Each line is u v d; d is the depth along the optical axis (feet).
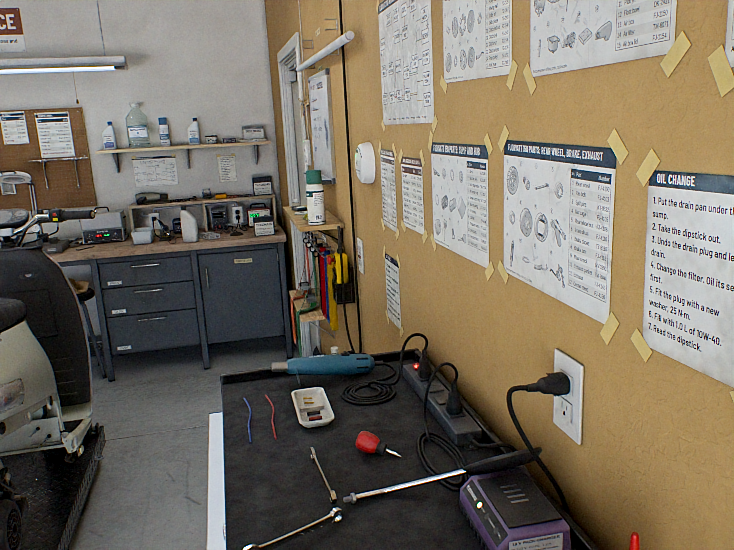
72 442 7.798
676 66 2.028
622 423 2.516
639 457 2.429
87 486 9.403
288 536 2.835
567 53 2.627
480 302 3.836
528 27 2.931
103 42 14.580
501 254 3.472
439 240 4.451
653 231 2.213
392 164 5.458
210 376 14.357
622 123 2.326
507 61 3.166
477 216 3.736
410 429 3.856
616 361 2.514
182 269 14.239
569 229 2.750
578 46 2.544
